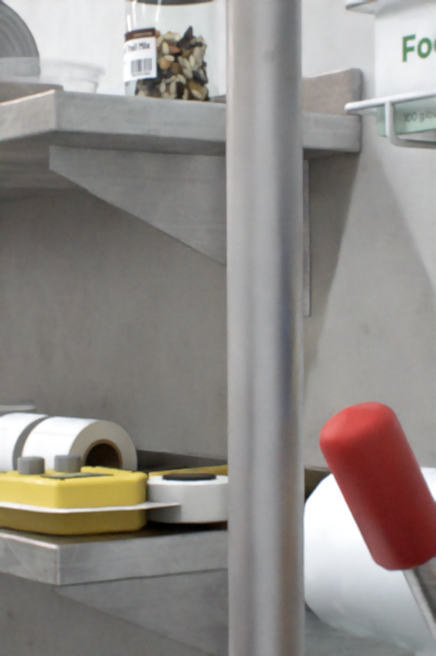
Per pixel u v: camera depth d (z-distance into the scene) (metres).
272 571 0.543
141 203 1.219
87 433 1.303
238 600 0.547
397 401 1.204
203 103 1.157
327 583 0.910
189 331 1.433
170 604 1.233
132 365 1.512
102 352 1.557
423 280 1.179
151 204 1.224
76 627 1.602
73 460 1.204
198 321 1.421
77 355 1.597
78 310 1.595
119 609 1.208
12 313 1.710
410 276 1.191
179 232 1.238
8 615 1.722
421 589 0.691
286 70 0.545
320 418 1.280
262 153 0.543
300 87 0.553
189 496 1.169
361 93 1.236
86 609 1.585
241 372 0.546
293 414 0.547
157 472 1.258
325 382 1.274
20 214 1.695
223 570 1.259
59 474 1.189
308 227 1.287
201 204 1.249
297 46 0.550
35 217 1.667
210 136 1.159
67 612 1.616
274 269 0.543
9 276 1.716
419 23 1.070
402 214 1.198
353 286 1.245
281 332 0.544
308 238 1.287
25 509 1.136
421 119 1.069
